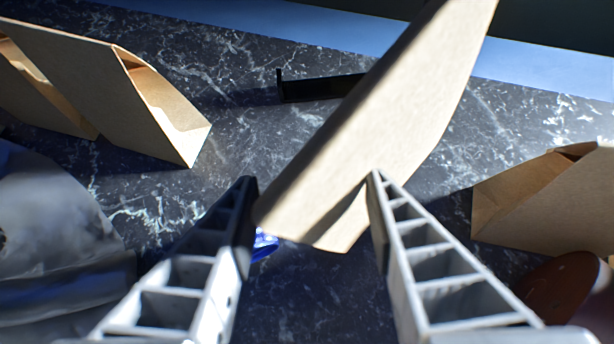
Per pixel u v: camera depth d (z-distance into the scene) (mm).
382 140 91
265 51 355
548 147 296
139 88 241
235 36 365
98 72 212
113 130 288
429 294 64
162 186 305
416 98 91
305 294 263
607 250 229
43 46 208
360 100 68
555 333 50
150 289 67
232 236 82
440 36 75
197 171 308
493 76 328
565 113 307
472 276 64
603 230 206
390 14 503
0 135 337
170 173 309
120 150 322
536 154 294
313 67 343
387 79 68
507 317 56
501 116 310
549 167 194
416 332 57
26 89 265
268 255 276
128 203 301
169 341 54
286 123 321
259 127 321
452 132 307
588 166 160
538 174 207
